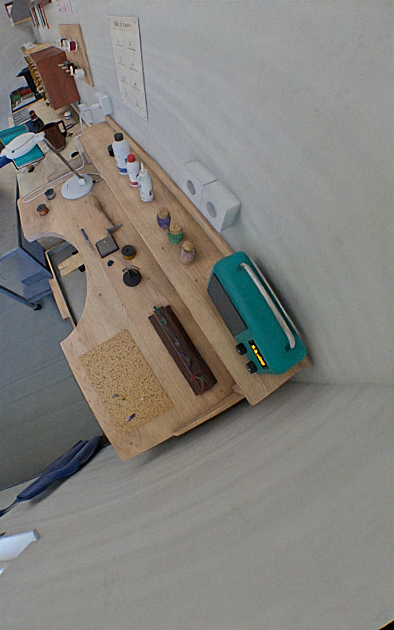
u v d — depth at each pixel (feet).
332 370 1.355
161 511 1.058
